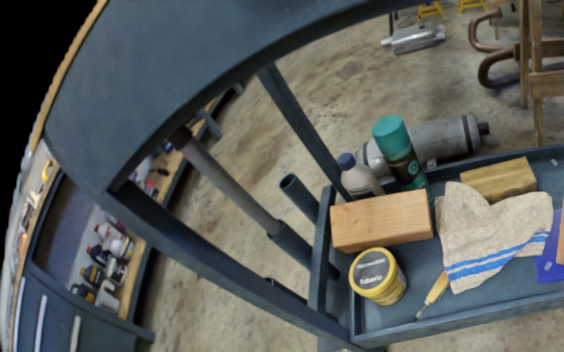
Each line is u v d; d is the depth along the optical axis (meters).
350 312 0.579
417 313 0.592
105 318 0.470
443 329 0.614
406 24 1.456
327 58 1.372
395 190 0.722
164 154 0.952
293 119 0.432
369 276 0.540
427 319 0.603
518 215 0.629
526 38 0.734
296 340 0.747
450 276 0.596
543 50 0.826
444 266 0.643
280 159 1.024
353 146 1.006
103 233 0.563
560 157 0.745
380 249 0.560
